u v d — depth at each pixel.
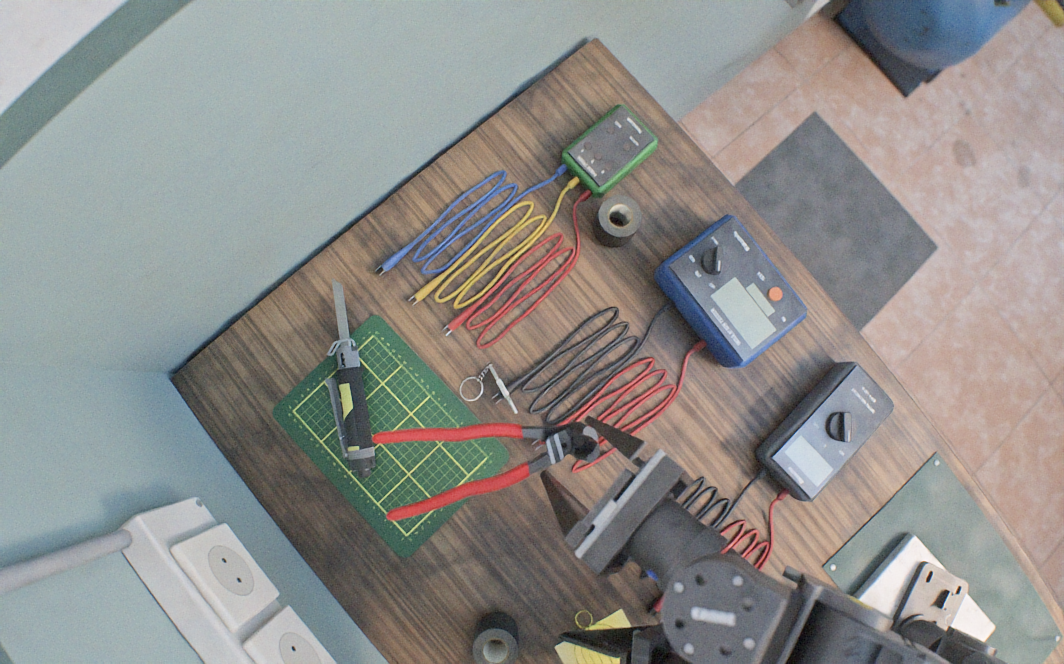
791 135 1.608
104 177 0.367
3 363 0.430
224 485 0.621
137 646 0.364
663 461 0.416
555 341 0.682
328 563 0.653
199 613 0.409
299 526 0.656
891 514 0.663
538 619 0.649
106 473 0.462
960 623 0.634
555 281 0.689
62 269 0.405
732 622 0.307
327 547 0.654
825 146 1.606
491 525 0.659
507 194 0.699
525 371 0.678
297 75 0.428
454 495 0.509
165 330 0.597
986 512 0.665
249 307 0.702
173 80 0.346
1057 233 1.597
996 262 1.584
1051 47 1.667
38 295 0.406
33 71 0.266
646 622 0.650
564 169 0.687
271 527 0.645
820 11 1.657
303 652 0.460
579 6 0.647
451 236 0.690
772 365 0.682
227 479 0.635
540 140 0.707
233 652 0.406
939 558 0.657
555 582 0.653
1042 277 1.581
